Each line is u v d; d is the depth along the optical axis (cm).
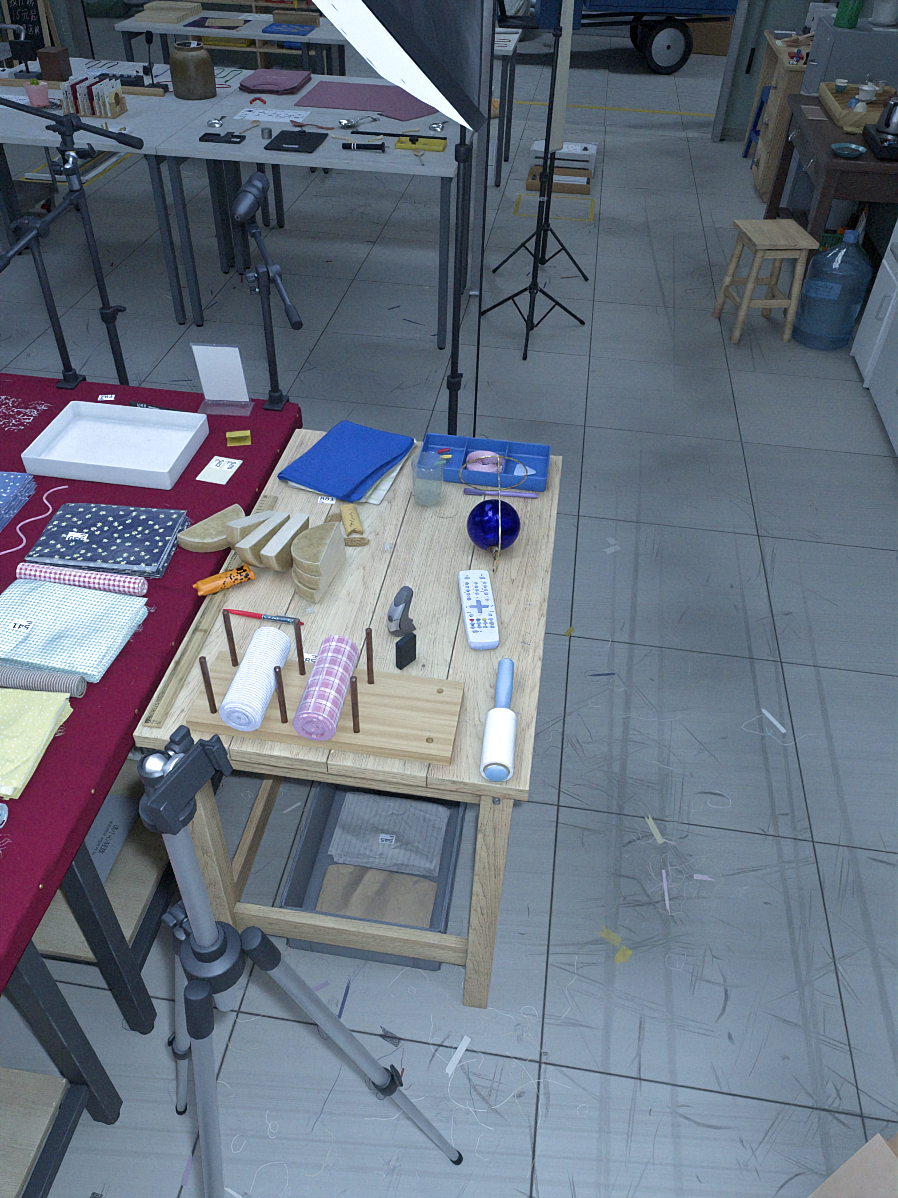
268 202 500.0
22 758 127.2
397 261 473.2
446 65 162.6
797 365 396.7
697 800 220.9
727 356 401.5
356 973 186.0
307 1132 163.6
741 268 479.2
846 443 348.5
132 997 163.5
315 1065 172.3
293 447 195.0
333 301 433.5
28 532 169.7
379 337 405.8
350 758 132.3
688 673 253.1
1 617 148.3
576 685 248.7
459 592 160.7
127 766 196.7
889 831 215.7
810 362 399.2
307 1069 171.7
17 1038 174.5
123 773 195.2
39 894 115.8
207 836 153.9
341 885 197.7
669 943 192.9
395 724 134.5
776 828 215.5
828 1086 172.0
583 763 228.5
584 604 274.0
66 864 122.0
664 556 292.6
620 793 221.8
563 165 583.9
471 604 155.1
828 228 477.9
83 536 164.9
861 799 222.5
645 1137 164.5
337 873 199.9
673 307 439.2
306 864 195.7
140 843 182.4
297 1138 162.8
